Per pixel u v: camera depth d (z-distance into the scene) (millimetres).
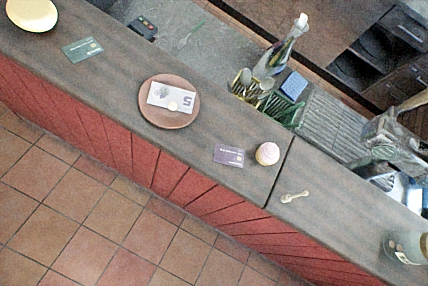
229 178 679
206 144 690
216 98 746
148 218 1593
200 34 1033
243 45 1084
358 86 2372
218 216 1263
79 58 657
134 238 1533
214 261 1630
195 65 977
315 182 758
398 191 1088
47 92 889
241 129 738
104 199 1551
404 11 1643
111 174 1609
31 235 1387
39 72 620
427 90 673
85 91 636
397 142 686
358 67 2454
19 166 1472
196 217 1614
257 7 2099
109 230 1507
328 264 1067
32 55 625
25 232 1383
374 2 1702
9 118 1535
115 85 665
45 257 1375
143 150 929
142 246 1533
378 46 2186
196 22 1047
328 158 801
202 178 886
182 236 1619
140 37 734
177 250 1584
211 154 685
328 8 1860
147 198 1628
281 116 972
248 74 859
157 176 1154
